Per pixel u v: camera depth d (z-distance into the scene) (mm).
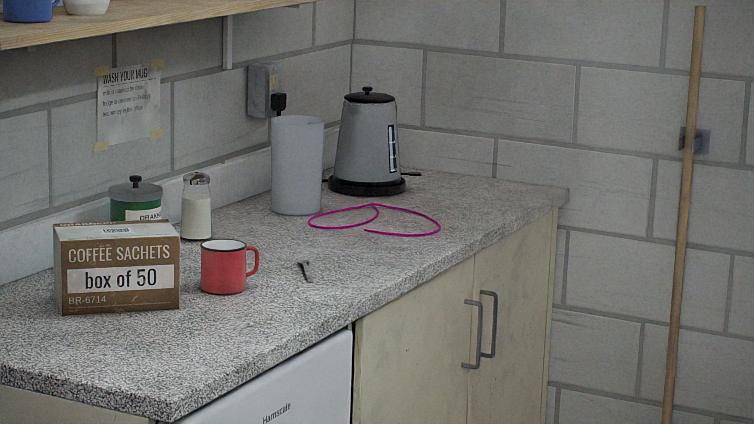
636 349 3687
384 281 2840
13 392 2332
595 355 3738
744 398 3590
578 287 3723
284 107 3446
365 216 3329
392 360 2925
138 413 2231
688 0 3465
